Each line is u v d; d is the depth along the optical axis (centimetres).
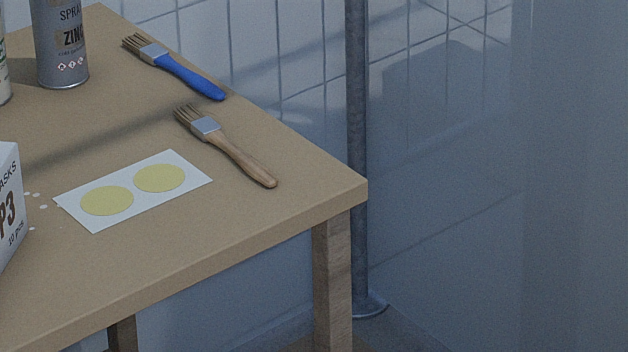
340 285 188.0
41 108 197.6
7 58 209.2
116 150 188.6
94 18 219.0
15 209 169.9
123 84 202.6
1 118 195.6
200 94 200.0
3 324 160.1
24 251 171.0
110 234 173.4
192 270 168.9
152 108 197.1
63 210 177.7
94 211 177.1
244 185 181.5
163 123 193.9
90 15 219.9
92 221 175.5
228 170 184.3
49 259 169.6
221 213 176.6
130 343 244.5
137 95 200.1
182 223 175.0
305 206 177.5
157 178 182.8
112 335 243.7
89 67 206.7
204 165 185.4
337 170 184.0
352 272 286.9
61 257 169.9
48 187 181.8
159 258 169.3
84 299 163.4
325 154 187.1
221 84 202.2
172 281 167.5
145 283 165.5
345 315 190.5
